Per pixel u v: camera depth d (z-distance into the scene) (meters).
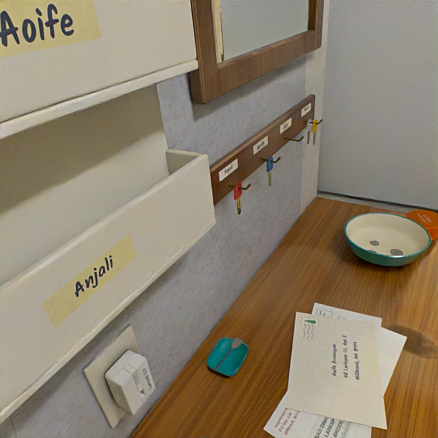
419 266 0.662
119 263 0.286
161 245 0.328
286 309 0.609
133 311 0.414
